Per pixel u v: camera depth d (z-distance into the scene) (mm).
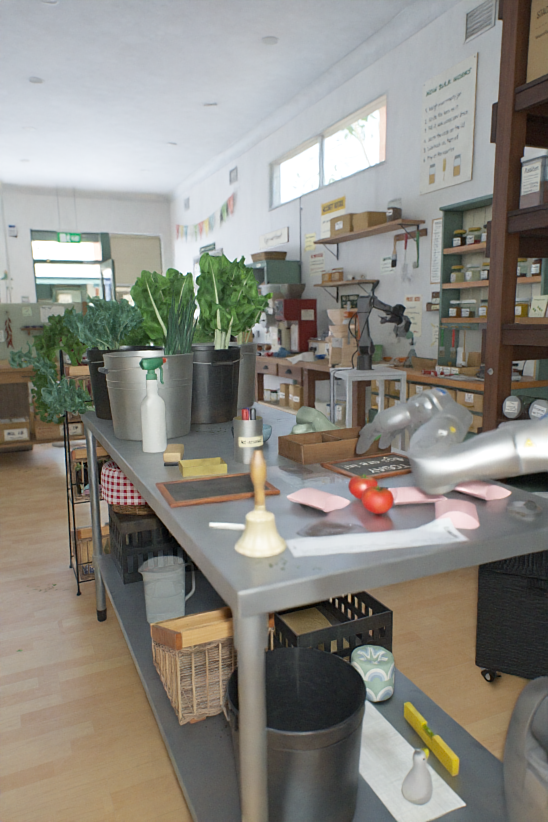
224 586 861
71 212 9353
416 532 1015
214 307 2154
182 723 1471
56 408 2208
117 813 1577
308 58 4680
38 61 4682
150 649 1813
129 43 4386
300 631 1835
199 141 6815
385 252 4552
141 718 1935
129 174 8338
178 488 1278
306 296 5778
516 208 2734
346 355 4088
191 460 1465
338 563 896
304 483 1314
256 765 878
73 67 4793
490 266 2821
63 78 5008
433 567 940
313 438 1632
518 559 2082
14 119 6019
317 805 1113
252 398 2432
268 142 6279
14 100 5502
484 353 2909
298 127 5656
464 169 3723
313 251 5579
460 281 3697
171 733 1452
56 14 3973
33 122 6112
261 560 911
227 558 921
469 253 3732
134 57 4618
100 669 2205
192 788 1286
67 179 8604
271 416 2195
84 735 1865
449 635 2391
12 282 9160
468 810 1222
